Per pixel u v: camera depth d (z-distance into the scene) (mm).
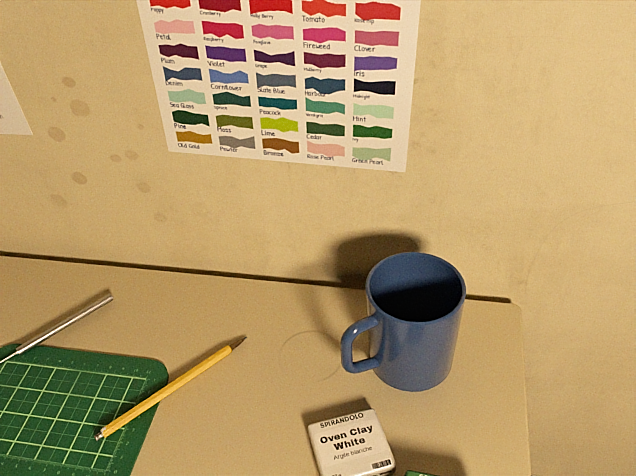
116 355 615
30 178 663
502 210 579
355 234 632
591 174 537
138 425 558
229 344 619
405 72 505
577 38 464
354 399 566
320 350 607
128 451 541
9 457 544
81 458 539
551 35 466
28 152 639
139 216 671
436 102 519
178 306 658
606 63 472
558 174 543
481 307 631
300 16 490
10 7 533
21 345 621
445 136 539
